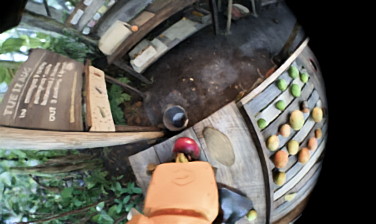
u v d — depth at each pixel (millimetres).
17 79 168
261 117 223
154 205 83
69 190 426
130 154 1373
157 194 98
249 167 218
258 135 189
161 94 1415
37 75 288
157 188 109
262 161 178
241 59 744
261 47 501
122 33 718
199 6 1004
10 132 106
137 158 530
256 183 178
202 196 77
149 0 662
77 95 510
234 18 587
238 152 259
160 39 1192
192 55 1161
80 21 597
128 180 1308
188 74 1194
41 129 263
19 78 180
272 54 398
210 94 1018
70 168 887
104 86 772
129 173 1308
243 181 219
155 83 1494
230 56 836
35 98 264
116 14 744
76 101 487
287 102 125
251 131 232
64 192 378
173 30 1061
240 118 268
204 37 1035
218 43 917
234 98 839
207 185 90
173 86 1314
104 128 570
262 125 199
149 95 1516
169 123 1165
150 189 111
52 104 346
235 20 595
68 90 463
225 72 898
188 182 105
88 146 406
